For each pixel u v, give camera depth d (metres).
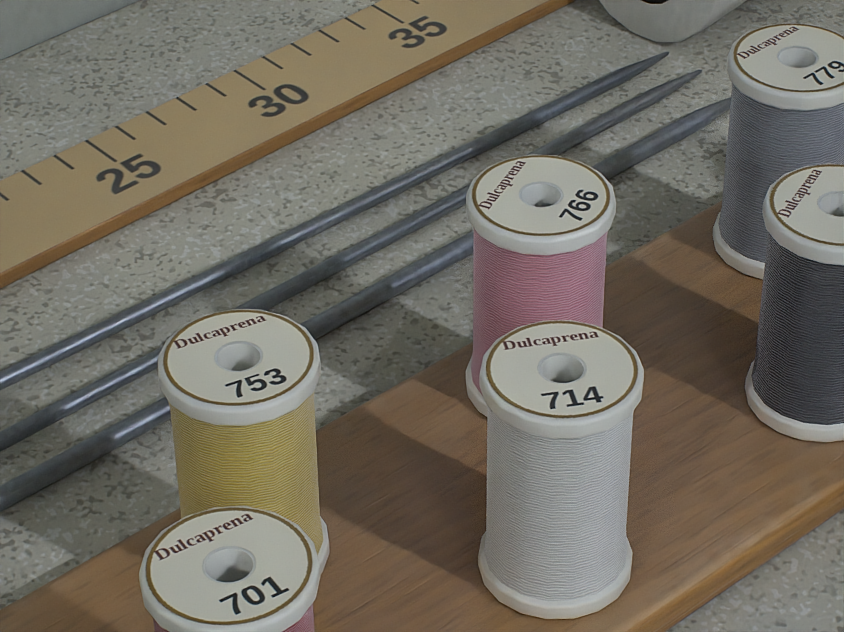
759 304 0.555
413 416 0.525
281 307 0.571
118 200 0.597
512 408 0.446
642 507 0.501
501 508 0.466
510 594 0.476
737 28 0.668
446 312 0.569
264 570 0.412
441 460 0.513
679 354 0.541
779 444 0.516
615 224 0.596
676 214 0.599
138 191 0.600
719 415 0.524
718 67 0.652
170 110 0.629
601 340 0.461
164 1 0.682
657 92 0.637
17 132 0.630
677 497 0.504
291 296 0.572
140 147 0.615
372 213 0.601
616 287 0.560
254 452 0.455
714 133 0.627
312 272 0.574
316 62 0.646
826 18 0.672
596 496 0.459
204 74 0.652
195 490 0.466
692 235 0.576
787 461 0.512
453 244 0.581
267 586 0.409
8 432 0.528
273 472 0.460
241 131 0.621
